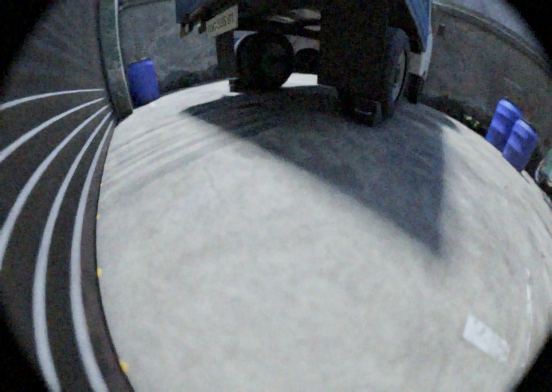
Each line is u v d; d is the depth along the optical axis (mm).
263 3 389
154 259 253
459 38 964
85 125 367
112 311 165
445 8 756
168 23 1568
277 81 1408
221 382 130
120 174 454
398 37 471
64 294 94
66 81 198
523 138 544
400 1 323
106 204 347
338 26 483
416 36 619
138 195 375
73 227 194
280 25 1009
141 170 464
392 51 502
